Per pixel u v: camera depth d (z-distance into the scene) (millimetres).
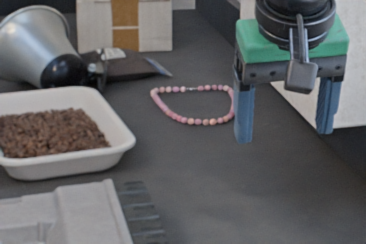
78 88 1212
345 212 950
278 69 630
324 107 678
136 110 1238
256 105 1281
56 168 991
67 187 885
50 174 993
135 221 820
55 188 978
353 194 996
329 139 1132
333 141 1119
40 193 964
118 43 1516
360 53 870
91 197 865
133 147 1105
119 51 1378
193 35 1658
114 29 1507
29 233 822
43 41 1258
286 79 565
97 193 875
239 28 627
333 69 645
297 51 584
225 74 1424
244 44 613
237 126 671
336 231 906
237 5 1559
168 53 1530
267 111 1258
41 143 1070
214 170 1045
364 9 857
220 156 1088
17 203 861
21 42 1259
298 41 589
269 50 615
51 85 1237
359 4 854
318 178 1035
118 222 811
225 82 1382
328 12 615
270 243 875
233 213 937
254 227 907
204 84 1368
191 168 1048
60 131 1098
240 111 656
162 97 1298
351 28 858
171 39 1541
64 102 1203
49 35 1269
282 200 973
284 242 878
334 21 623
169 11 1526
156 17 1522
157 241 782
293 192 995
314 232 902
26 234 821
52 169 989
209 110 1251
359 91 882
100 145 1072
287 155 1100
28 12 1282
